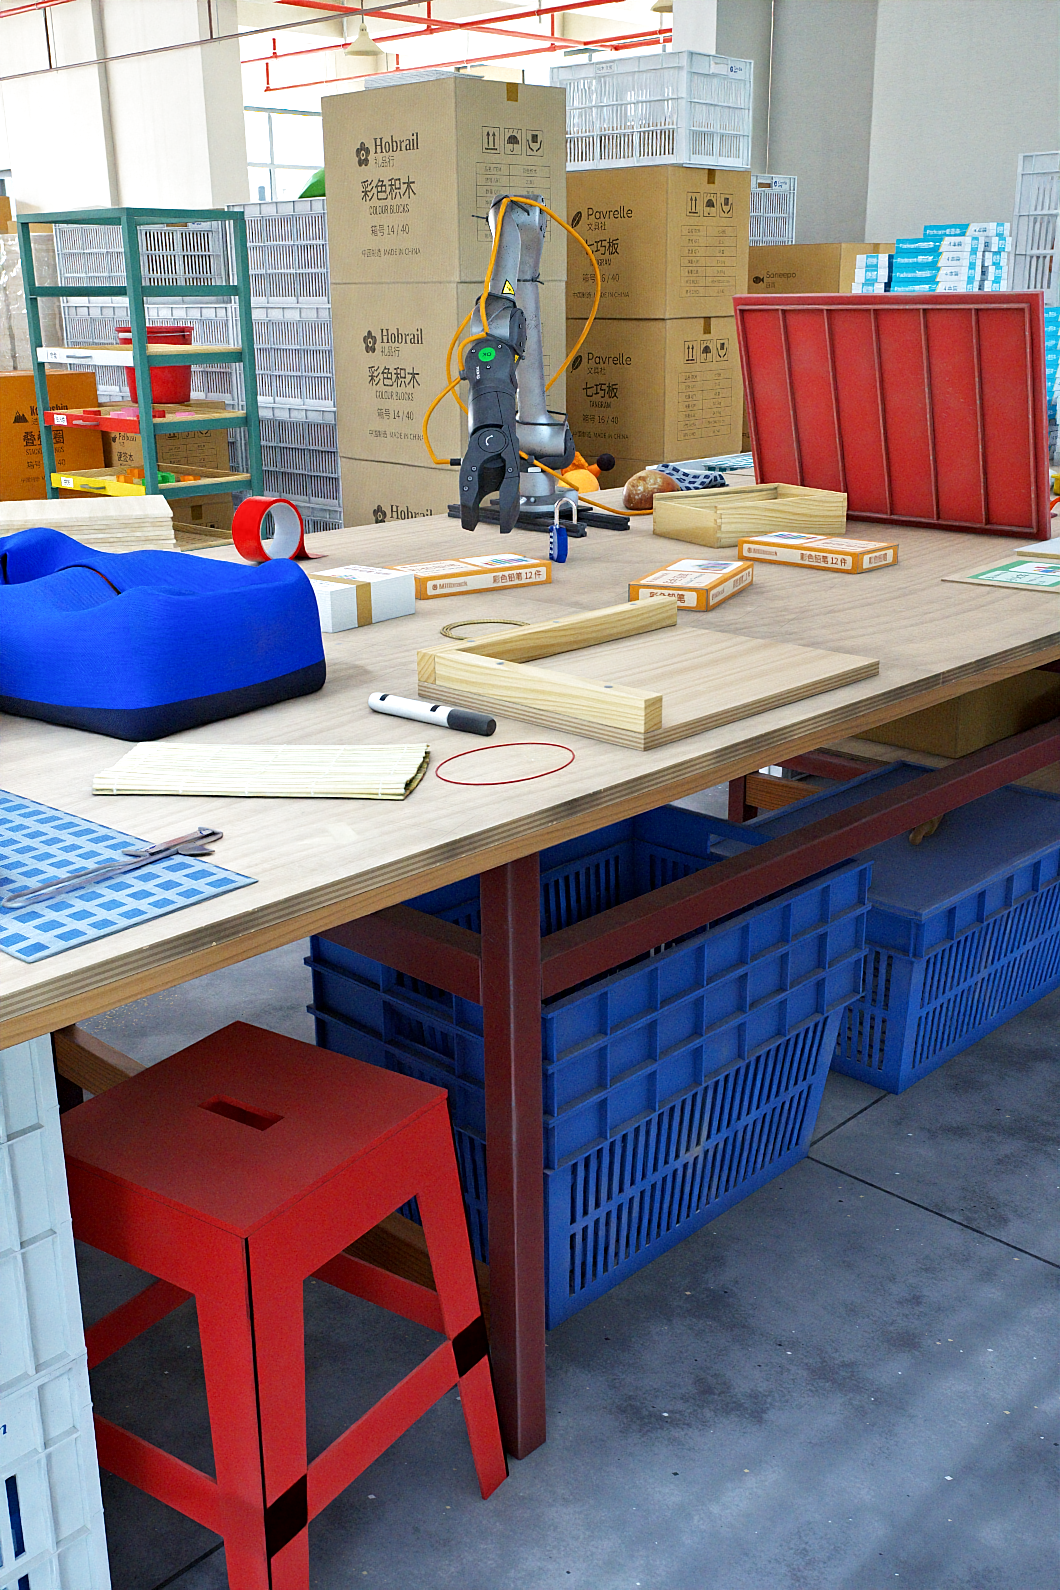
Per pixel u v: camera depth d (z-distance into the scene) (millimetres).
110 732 1345
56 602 1415
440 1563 1442
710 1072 1819
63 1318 1161
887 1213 1968
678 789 1271
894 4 7606
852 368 2389
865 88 8342
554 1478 1541
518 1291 1503
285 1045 1492
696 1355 1713
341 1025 1820
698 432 5813
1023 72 7249
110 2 11597
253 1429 1238
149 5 11286
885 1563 1437
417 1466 1559
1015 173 7378
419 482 5106
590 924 1508
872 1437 1591
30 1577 1193
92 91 11892
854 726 1448
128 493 4899
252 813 1153
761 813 3455
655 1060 1718
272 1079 1428
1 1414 1142
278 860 1058
